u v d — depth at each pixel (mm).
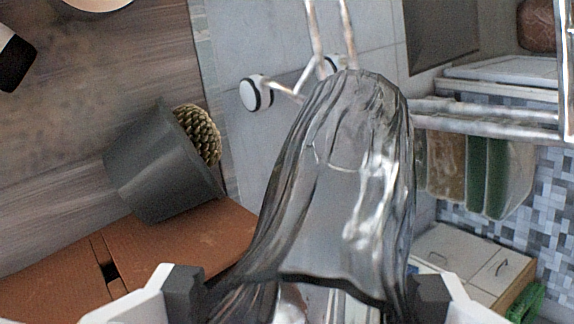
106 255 353
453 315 98
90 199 396
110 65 377
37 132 353
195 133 350
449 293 103
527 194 1402
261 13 1184
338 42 1375
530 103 1371
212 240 331
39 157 359
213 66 437
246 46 1183
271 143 1315
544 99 1312
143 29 387
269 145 1313
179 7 401
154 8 387
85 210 395
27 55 298
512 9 2059
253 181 1311
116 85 385
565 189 1340
